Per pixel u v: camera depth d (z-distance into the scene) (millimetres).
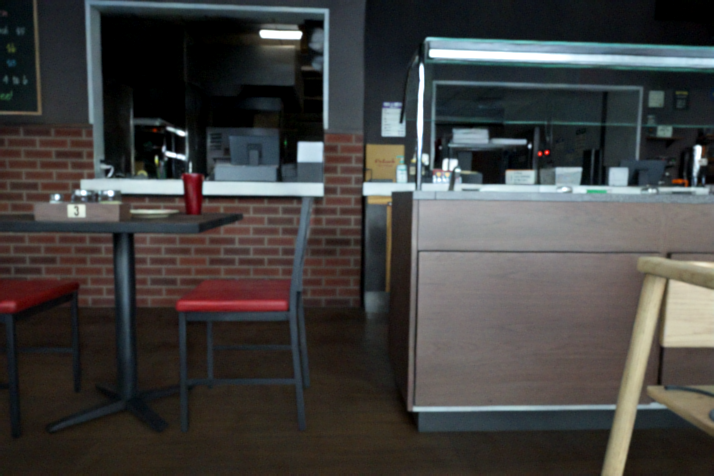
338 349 2649
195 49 6987
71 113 3403
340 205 3556
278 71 7081
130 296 1835
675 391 872
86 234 3471
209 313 1702
